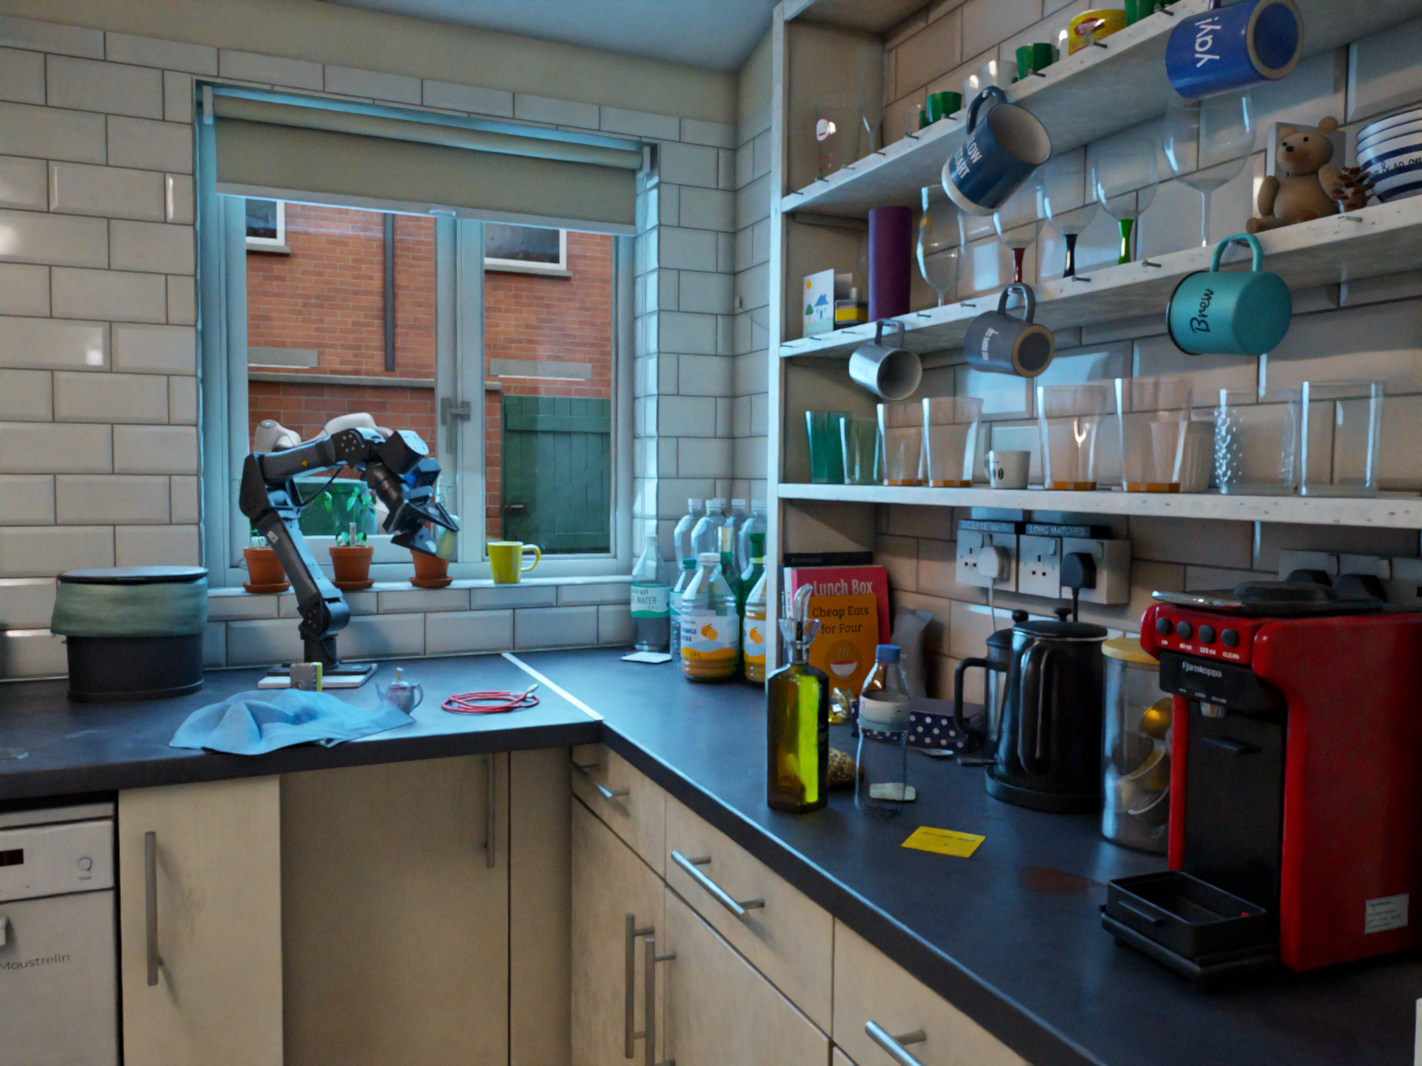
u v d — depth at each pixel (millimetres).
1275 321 1024
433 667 2278
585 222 2537
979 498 1431
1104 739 1346
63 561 2105
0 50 2024
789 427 1980
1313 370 1223
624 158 2536
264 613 2256
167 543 2177
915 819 1298
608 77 2501
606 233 2562
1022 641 1379
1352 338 1179
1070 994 862
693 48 2516
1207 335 1039
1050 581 1560
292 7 2226
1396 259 1061
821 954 1168
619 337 2710
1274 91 1264
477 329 2568
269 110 2227
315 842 1916
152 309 2145
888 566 2028
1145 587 1454
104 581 1890
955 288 1835
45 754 1559
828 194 1829
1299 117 1235
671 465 2603
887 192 1812
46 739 1645
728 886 1390
